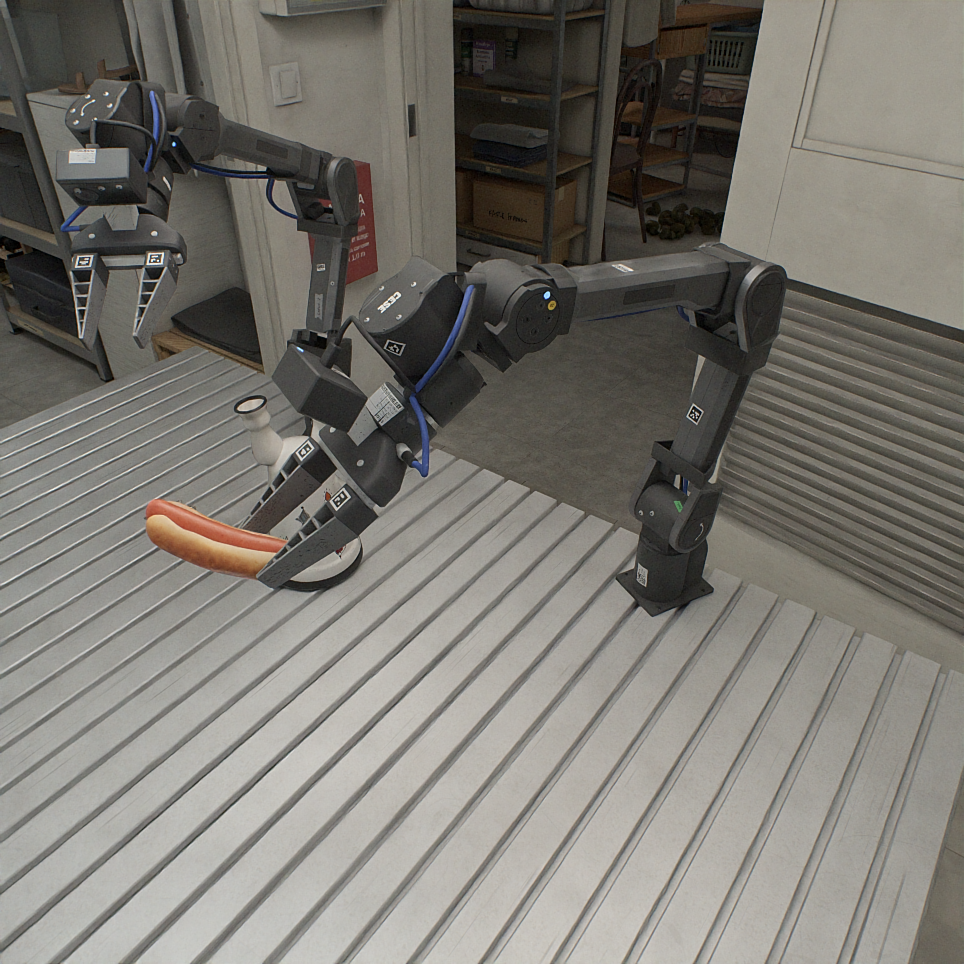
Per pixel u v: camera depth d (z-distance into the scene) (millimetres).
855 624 1816
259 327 2189
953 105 1277
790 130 1465
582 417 2801
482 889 704
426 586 1019
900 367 1513
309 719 851
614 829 751
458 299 587
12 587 1015
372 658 921
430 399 618
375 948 664
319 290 1180
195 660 918
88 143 768
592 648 935
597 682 894
